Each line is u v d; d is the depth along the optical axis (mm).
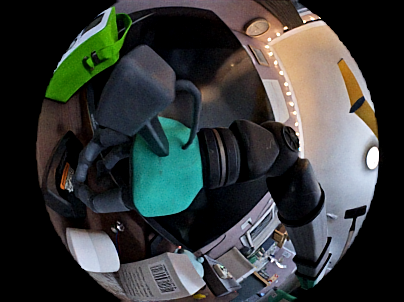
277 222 1076
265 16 257
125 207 51
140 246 140
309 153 1078
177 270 64
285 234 1174
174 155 64
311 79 609
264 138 82
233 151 75
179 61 183
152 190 55
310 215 64
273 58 793
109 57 64
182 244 218
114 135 68
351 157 367
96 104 115
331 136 658
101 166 85
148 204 52
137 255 107
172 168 61
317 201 63
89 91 97
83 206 59
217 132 84
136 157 58
